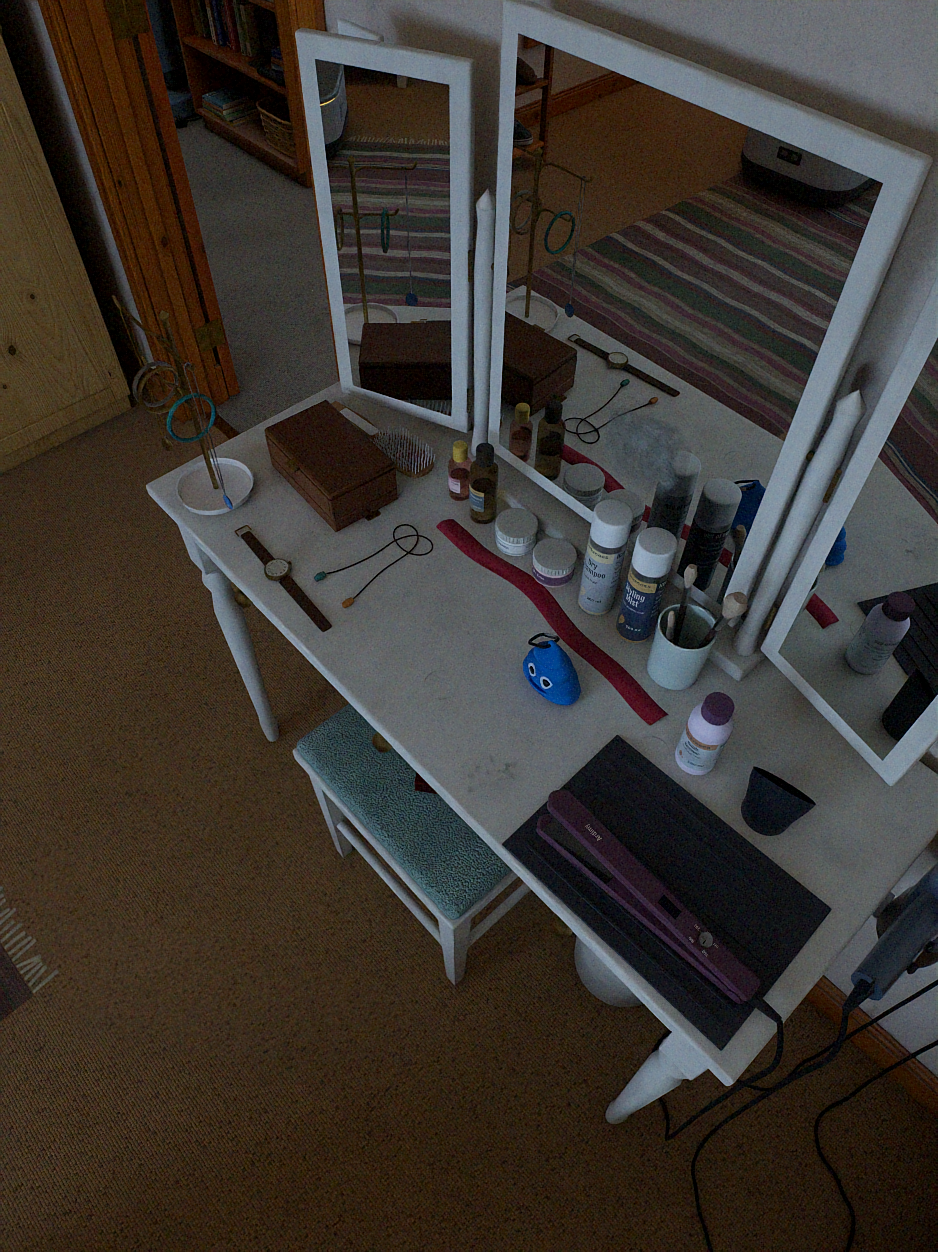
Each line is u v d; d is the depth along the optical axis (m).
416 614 1.146
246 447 1.339
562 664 1.021
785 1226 1.362
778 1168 1.412
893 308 0.764
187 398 1.090
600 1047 1.526
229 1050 1.519
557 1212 1.376
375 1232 1.358
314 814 1.791
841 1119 1.455
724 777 1.005
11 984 1.578
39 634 2.062
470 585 1.175
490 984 1.590
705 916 0.905
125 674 1.995
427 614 1.146
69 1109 1.458
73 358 2.307
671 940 0.878
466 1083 1.490
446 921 1.243
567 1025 1.548
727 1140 1.437
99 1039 1.527
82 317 2.253
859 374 0.826
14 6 1.840
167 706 1.944
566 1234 1.357
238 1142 1.433
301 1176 1.404
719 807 0.982
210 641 2.052
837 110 0.704
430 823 1.300
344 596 1.163
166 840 1.754
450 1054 1.518
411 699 1.067
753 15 0.711
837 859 0.945
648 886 0.866
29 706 1.942
